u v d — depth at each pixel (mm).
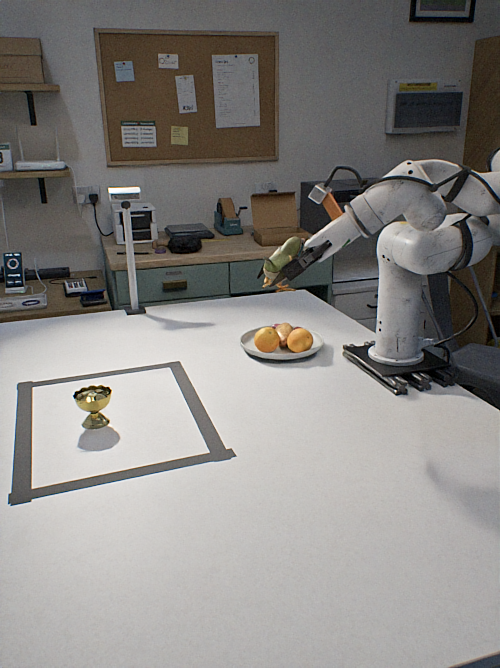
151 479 1041
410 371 1365
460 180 1226
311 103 2886
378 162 3072
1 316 2192
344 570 830
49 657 709
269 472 1054
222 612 764
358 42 2861
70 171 2682
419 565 837
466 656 701
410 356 1406
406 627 739
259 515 943
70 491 1013
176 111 2717
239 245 2526
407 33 2913
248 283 2433
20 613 771
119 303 2311
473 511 947
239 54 2717
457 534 897
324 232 1149
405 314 1366
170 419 1243
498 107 2890
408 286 1350
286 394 1343
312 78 2852
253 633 733
